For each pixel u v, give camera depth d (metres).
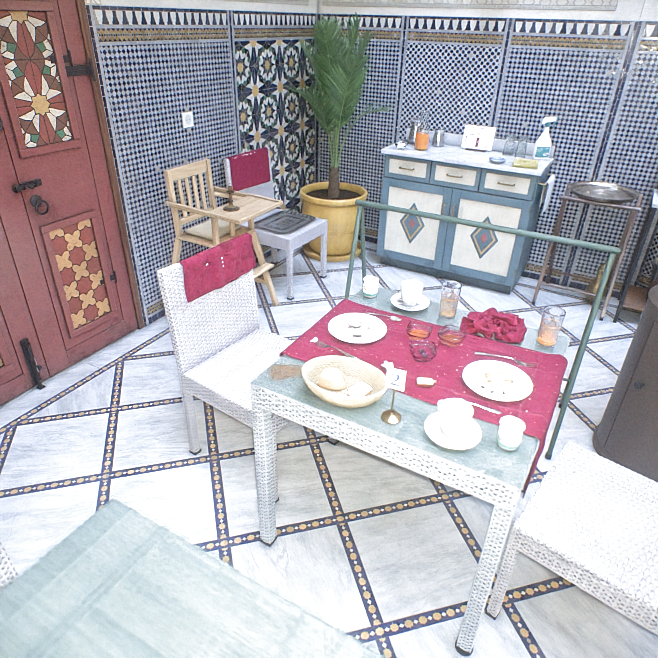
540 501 1.575
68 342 2.810
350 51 3.612
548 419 1.446
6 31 2.132
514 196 3.401
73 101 2.464
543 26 3.271
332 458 2.326
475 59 3.543
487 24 3.418
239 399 1.962
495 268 3.686
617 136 3.331
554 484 1.633
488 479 1.260
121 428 2.462
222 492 2.147
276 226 3.571
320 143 4.406
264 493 1.781
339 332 1.783
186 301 2.021
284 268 4.068
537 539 1.466
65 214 2.588
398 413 1.429
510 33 3.376
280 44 3.652
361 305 1.972
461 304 3.619
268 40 3.531
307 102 4.136
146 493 2.133
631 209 3.123
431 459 1.327
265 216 3.755
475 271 3.765
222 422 2.514
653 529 1.496
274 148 3.924
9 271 2.419
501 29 3.391
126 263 3.003
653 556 1.423
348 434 1.440
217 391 1.998
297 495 2.142
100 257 2.824
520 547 1.521
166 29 2.795
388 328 1.831
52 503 2.079
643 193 3.396
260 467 1.722
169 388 2.733
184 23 2.887
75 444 2.364
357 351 1.700
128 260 3.001
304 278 3.921
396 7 3.650
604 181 3.478
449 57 3.618
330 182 4.064
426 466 1.361
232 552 1.908
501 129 3.654
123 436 2.416
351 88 3.636
